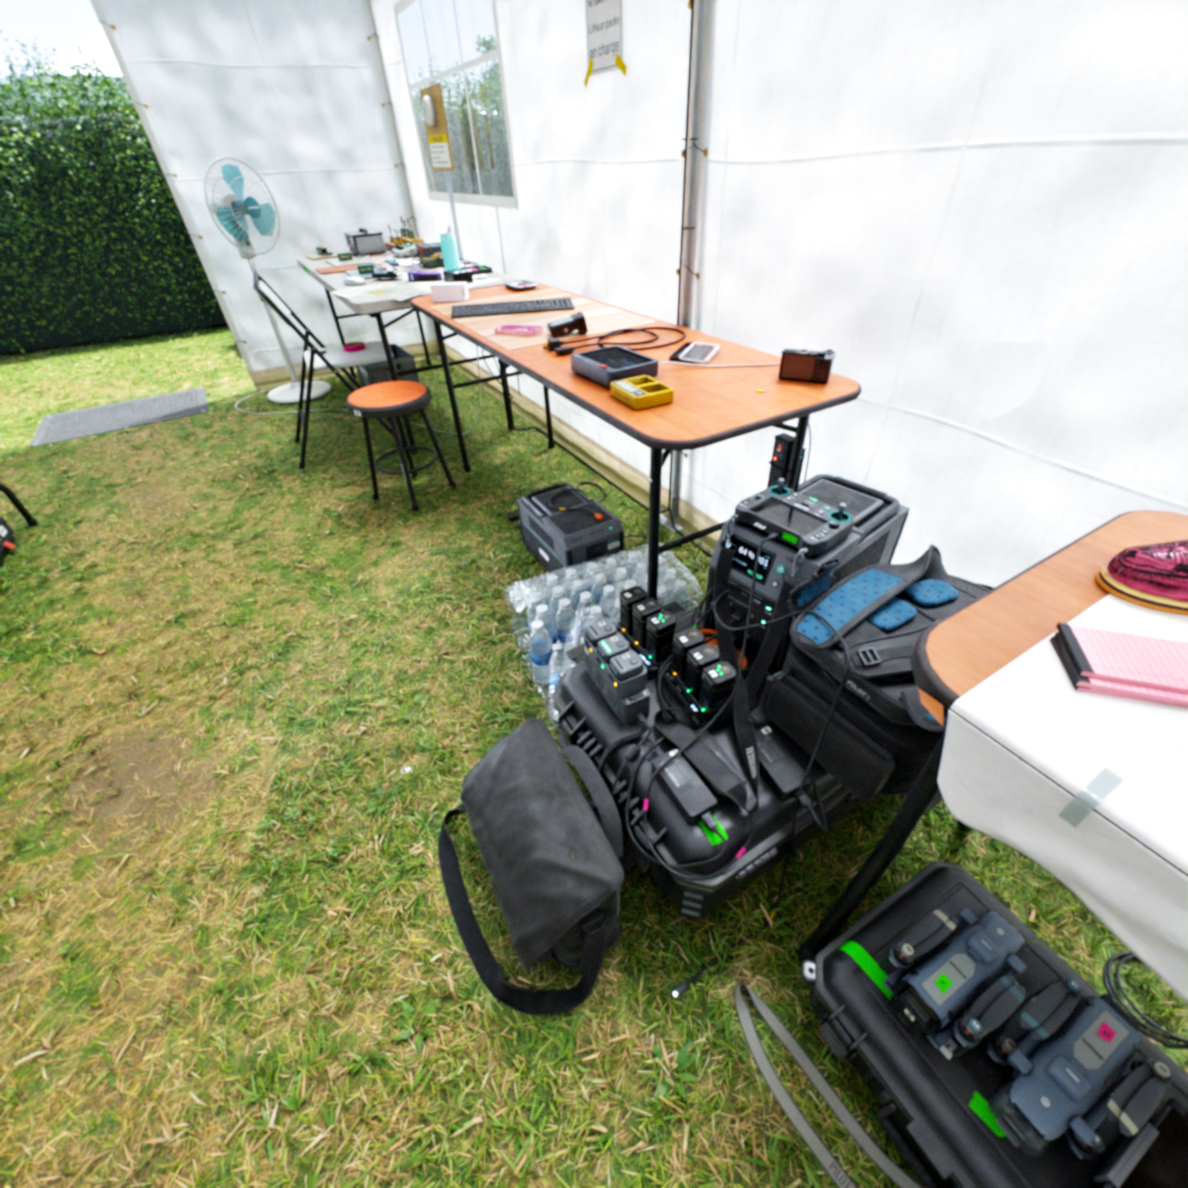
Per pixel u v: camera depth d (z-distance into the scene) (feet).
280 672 5.359
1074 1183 2.172
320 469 8.946
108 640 5.819
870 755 2.745
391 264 9.838
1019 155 3.026
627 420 3.736
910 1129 2.383
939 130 3.303
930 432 3.978
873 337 4.095
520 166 7.590
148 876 3.843
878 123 3.575
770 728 3.294
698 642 3.447
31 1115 2.881
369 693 5.106
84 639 5.845
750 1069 2.886
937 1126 2.354
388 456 9.253
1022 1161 2.224
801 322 4.579
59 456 9.742
